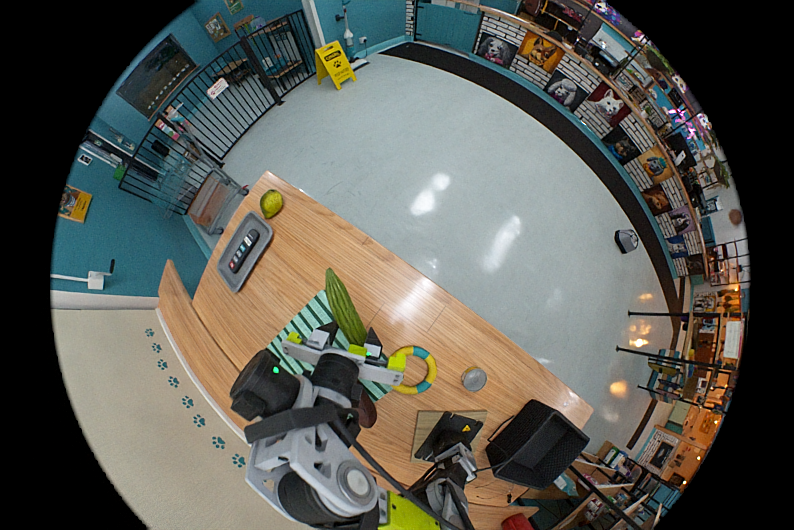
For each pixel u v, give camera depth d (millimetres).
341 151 1334
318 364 210
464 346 474
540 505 617
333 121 1361
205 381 465
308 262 488
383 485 445
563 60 692
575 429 335
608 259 1279
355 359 222
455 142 1340
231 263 463
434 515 96
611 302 1252
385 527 76
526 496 669
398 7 805
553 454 411
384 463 449
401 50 1472
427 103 1375
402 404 464
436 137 1342
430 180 1313
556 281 1266
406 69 1427
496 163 1328
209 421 372
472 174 1319
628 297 1254
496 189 1311
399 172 1318
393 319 478
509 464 409
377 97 1383
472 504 434
